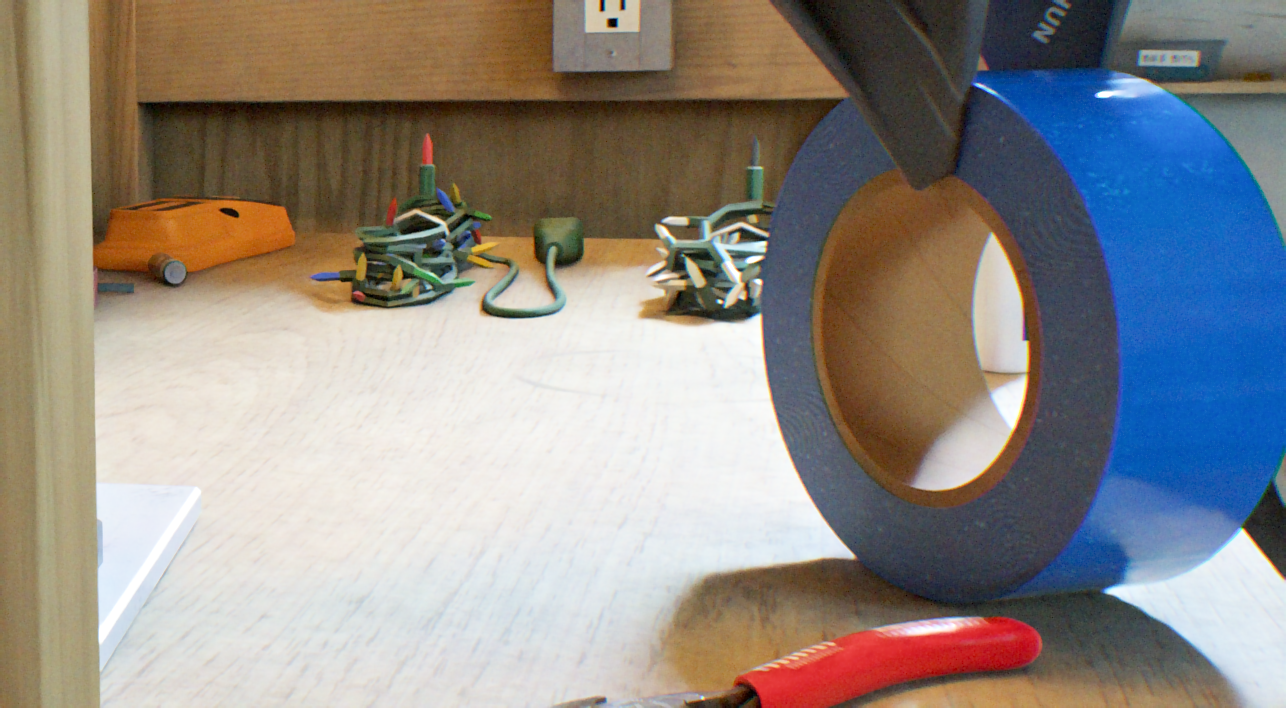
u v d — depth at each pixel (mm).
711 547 541
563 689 430
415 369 825
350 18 1366
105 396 779
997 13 523
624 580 511
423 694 428
